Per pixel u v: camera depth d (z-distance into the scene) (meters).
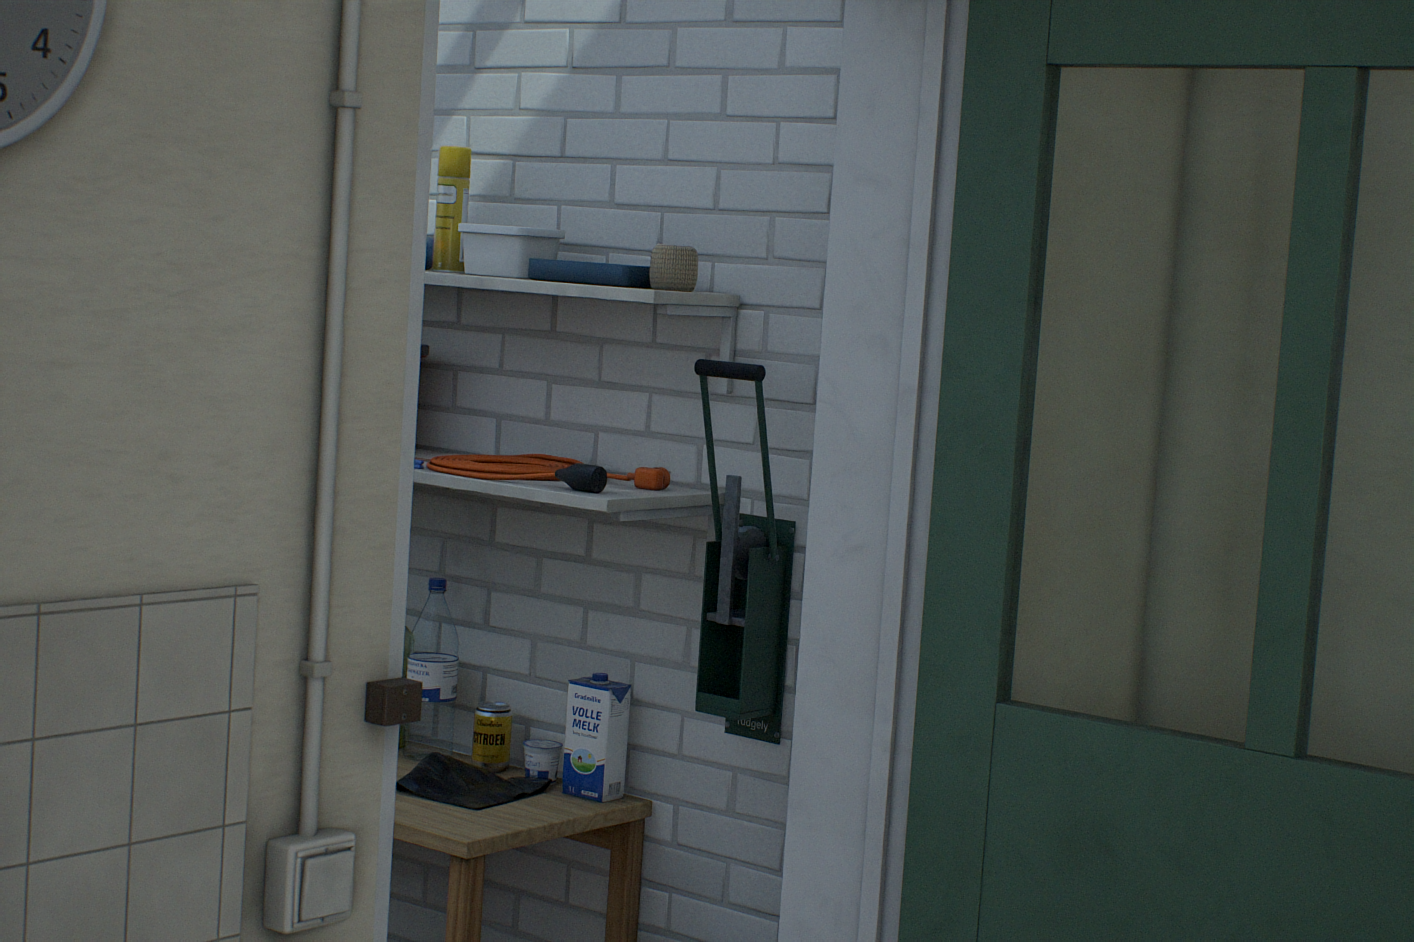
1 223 1.806
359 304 2.109
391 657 2.189
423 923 4.295
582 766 3.929
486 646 4.178
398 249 2.140
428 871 4.287
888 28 2.949
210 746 2.017
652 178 3.918
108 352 1.898
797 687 3.064
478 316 4.167
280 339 2.040
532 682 4.119
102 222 1.880
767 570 3.726
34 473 1.854
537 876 4.123
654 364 3.927
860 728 3.006
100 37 1.859
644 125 3.926
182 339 1.956
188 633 1.984
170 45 1.914
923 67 2.907
